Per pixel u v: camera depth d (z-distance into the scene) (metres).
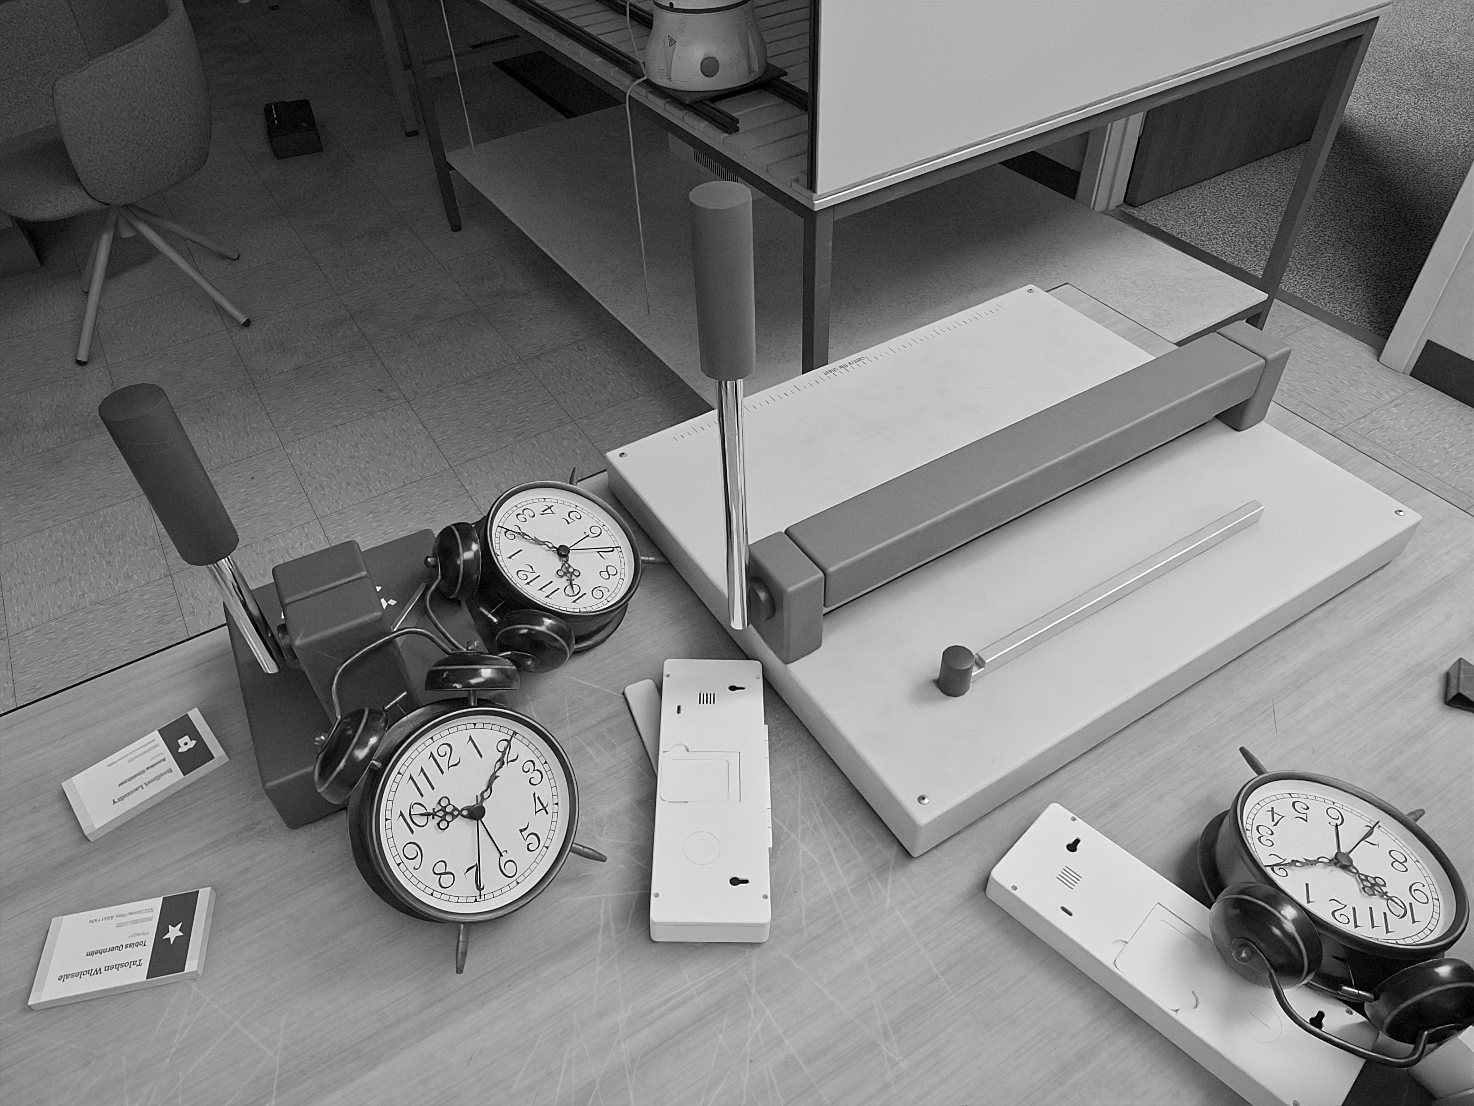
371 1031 0.551
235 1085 0.534
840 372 0.892
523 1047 0.542
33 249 3.109
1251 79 2.990
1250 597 0.687
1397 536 0.729
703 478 0.798
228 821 0.648
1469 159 3.200
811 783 0.650
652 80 1.644
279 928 0.595
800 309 2.311
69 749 0.693
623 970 0.569
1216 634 0.665
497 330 2.725
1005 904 0.580
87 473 2.360
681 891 0.568
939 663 0.658
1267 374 0.774
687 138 1.658
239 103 3.980
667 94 1.660
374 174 3.460
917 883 0.599
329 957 0.582
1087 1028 0.537
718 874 0.576
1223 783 0.637
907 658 0.662
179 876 0.622
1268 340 0.778
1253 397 0.787
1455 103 3.504
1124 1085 0.516
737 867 0.580
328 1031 0.552
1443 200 3.018
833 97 1.315
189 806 0.657
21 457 2.414
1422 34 3.977
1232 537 0.728
